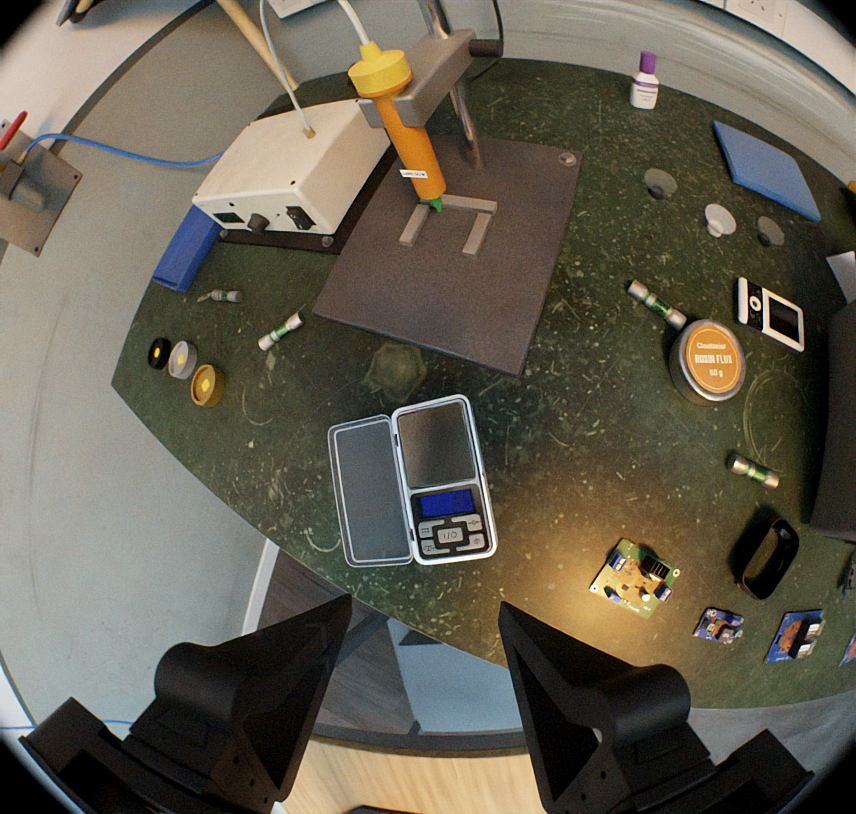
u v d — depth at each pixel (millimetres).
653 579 180
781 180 199
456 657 675
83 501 425
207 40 305
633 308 242
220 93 415
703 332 201
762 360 200
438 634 230
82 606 392
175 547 688
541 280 255
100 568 460
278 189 270
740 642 153
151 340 412
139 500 570
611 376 238
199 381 339
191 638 759
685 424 214
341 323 304
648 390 228
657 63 265
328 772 240
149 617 598
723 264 224
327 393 299
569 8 242
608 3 204
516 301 257
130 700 464
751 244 217
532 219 269
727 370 190
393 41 398
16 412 268
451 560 230
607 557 211
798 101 141
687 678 161
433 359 278
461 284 273
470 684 648
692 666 164
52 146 179
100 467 464
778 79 138
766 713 429
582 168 280
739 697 132
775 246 207
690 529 196
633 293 236
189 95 361
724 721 514
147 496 591
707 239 232
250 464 307
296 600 1073
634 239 253
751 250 216
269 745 50
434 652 691
